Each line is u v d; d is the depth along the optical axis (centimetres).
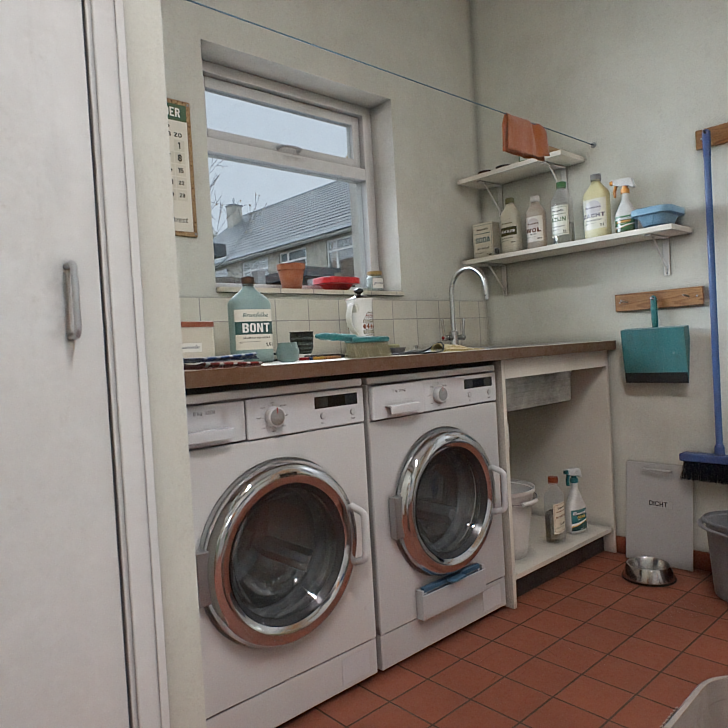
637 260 255.5
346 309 249.5
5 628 98.5
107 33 110.0
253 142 241.2
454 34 300.5
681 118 240.1
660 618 203.8
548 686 167.7
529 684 169.2
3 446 98.9
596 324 270.1
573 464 279.3
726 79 228.1
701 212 236.8
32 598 101.2
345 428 170.6
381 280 267.5
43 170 103.8
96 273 109.1
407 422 186.3
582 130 269.8
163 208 117.5
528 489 246.0
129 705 112.0
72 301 102.9
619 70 256.6
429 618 191.0
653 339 244.7
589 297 271.8
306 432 161.9
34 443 101.9
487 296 263.8
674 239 244.5
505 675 174.5
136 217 112.2
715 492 238.7
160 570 115.5
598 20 261.9
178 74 204.3
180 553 118.2
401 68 275.2
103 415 109.4
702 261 237.5
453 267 296.0
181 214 202.8
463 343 298.5
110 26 110.4
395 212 272.0
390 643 179.7
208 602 138.8
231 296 215.5
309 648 160.8
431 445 186.8
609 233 251.8
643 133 250.9
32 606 101.2
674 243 244.6
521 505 229.3
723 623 197.9
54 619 103.3
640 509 257.6
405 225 274.6
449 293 278.4
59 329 104.9
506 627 203.6
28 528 101.0
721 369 234.7
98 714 107.7
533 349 221.9
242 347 191.4
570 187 275.4
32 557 101.3
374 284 266.1
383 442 179.4
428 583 190.8
